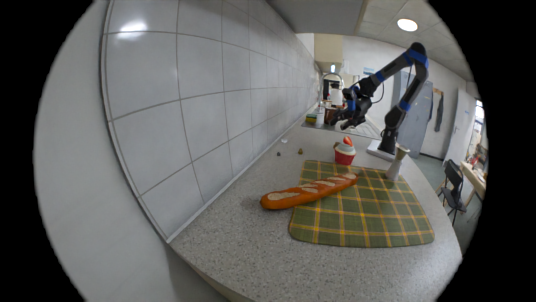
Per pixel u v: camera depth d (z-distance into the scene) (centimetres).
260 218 24.9
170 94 16.5
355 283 12.2
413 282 7.7
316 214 24.6
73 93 5.2
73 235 5.3
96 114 8.7
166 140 17.6
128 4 5.5
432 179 145.7
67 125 5.4
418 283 6.9
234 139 32.5
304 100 98.0
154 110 15.0
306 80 96.1
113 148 11.4
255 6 26.0
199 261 16.9
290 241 20.3
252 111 37.2
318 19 39.3
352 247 17.5
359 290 11.0
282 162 42.5
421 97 165.1
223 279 14.8
